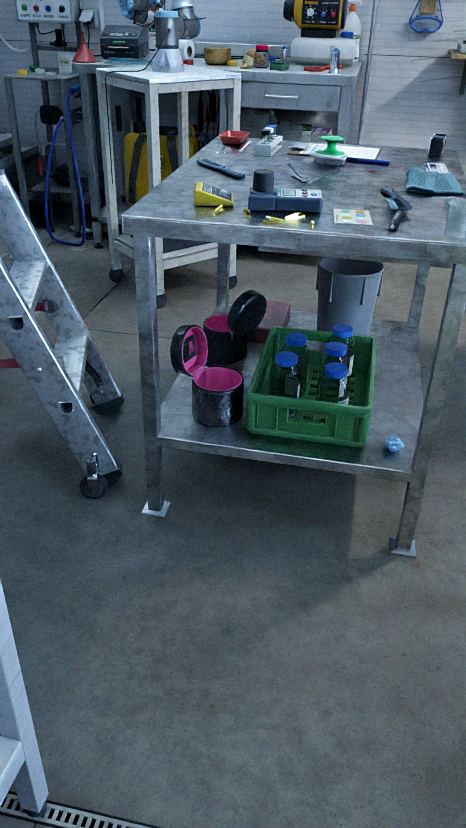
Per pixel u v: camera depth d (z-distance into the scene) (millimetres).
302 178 1638
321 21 3104
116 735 1281
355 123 3620
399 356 2074
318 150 1831
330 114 3622
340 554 1700
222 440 1675
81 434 1793
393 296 3127
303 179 1633
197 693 1360
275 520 1804
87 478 1810
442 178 1684
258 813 1165
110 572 1633
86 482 1824
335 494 1901
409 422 1761
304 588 1602
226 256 2264
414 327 2254
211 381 1791
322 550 1711
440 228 1346
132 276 3275
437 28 3269
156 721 1307
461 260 1285
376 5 3271
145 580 1614
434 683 1390
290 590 1596
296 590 1596
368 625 1513
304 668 1414
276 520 1804
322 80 2936
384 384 1926
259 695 1359
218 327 2072
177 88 2542
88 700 1342
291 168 1673
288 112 3661
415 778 1222
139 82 2519
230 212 1412
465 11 3259
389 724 1311
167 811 1165
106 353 2593
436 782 1217
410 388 1910
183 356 1720
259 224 1345
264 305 1936
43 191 3770
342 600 1573
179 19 2614
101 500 1859
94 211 3503
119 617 1518
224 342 1966
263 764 1239
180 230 1371
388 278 3319
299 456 1625
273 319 2158
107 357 2566
